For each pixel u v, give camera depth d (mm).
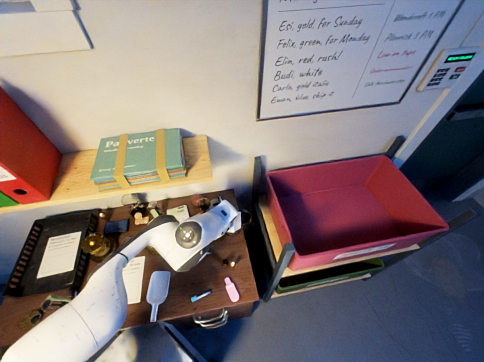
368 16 669
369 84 863
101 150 768
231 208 682
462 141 1561
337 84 836
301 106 884
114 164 724
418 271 1659
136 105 765
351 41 719
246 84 780
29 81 646
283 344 1387
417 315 1479
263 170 1181
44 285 930
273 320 1469
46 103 703
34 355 352
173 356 923
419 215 1028
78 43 584
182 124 860
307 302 1535
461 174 1903
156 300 880
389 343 1385
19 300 898
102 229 1098
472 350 1359
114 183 719
